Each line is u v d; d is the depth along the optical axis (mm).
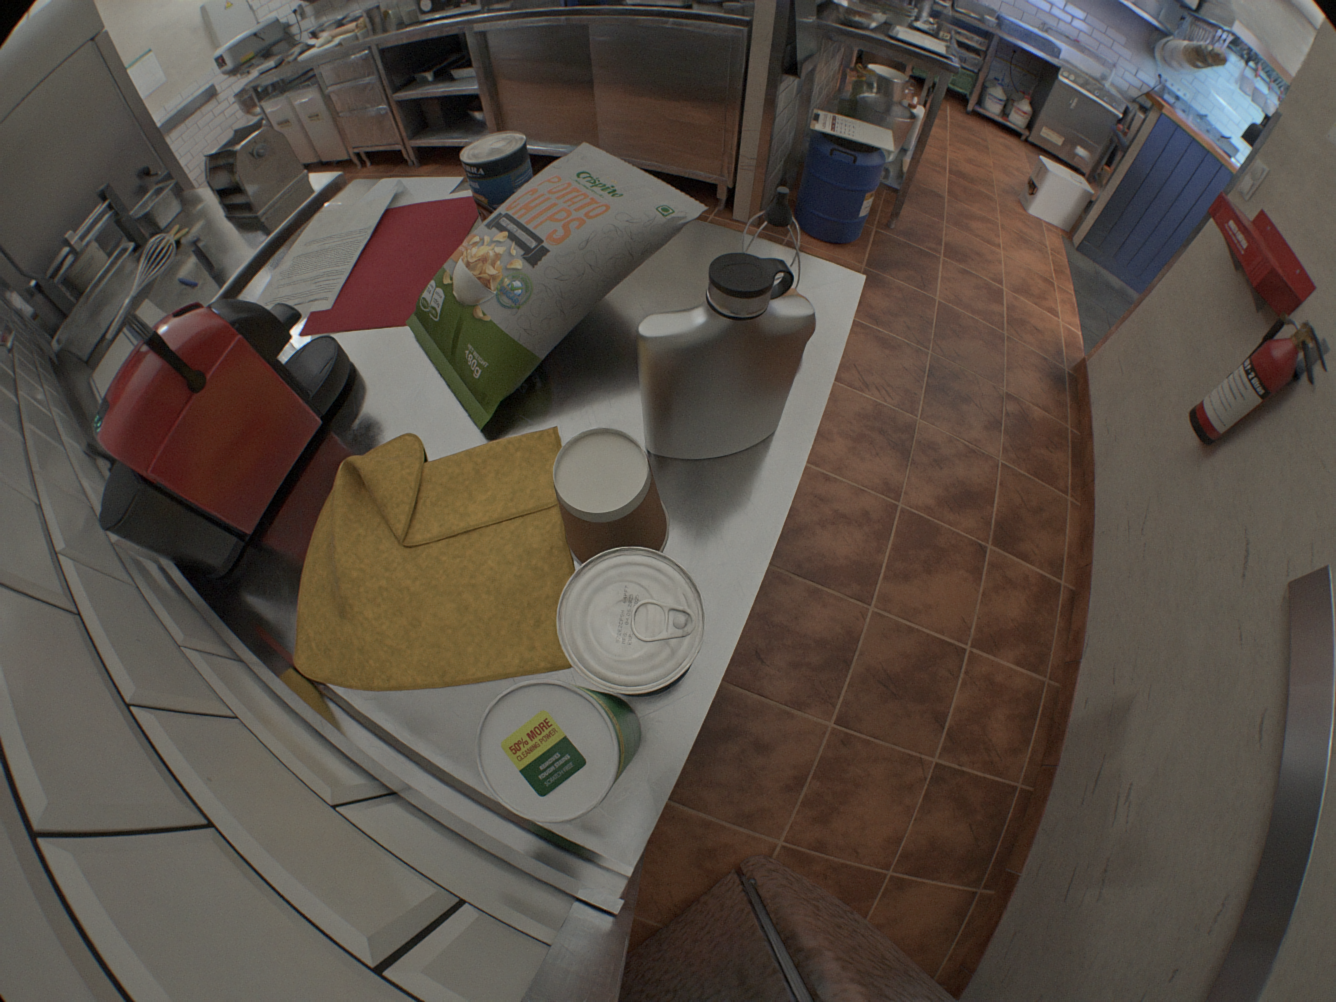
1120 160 1438
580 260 404
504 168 495
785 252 560
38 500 184
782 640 1260
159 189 692
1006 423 1516
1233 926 238
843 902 1001
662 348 313
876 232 1868
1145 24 1148
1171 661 763
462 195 619
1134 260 1783
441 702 373
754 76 1222
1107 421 1346
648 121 1549
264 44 1494
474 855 270
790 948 563
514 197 431
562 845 330
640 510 335
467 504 431
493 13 1168
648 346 314
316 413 454
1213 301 769
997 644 1244
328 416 473
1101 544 1230
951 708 1186
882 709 1191
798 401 477
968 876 1001
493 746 204
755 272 269
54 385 450
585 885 274
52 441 290
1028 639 1246
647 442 441
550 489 437
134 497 260
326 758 277
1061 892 743
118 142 552
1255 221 513
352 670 376
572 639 287
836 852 1056
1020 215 2068
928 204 1999
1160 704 747
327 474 447
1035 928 741
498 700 210
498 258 408
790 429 465
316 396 442
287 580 405
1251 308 602
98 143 470
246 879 113
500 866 273
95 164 511
